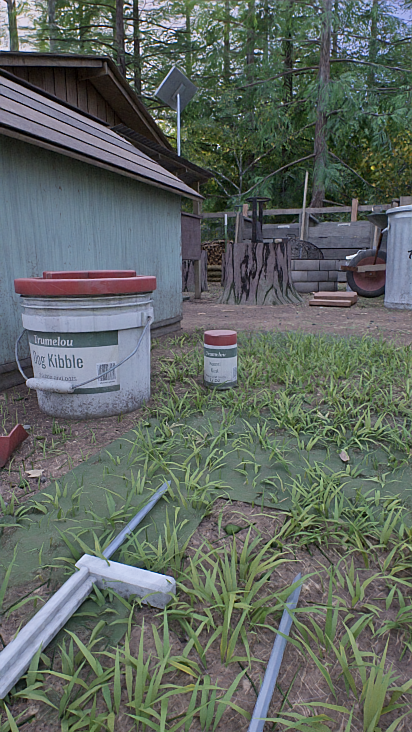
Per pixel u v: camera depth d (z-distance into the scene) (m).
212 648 0.286
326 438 0.632
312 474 0.489
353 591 0.329
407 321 1.931
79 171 1.046
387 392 0.815
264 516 0.441
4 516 0.437
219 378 0.877
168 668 0.262
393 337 1.510
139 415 0.742
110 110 6.615
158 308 1.505
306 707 0.245
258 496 0.480
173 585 0.321
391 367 0.990
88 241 1.105
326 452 0.585
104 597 0.328
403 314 2.200
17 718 0.225
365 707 0.232
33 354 0.733
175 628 0.303
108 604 0.325
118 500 0.468
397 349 1.197
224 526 0.424
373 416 0.728
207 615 0.314
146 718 0.218
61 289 0.651
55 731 0.231
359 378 0.971
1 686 0.242
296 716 0.229
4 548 0.386
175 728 0.213
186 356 1.151
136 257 1.337
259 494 0.479
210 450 0.590
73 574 0.337
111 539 0.378
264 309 2.465
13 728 0.218
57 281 0.649
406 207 2.276
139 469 0.540
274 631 0.274
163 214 1.481
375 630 0.298
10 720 0.220
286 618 0.293
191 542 0.400
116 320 0.693
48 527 0.419
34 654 0.266
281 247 2.763
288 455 0.577
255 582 0.341
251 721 0.226
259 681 0.262
